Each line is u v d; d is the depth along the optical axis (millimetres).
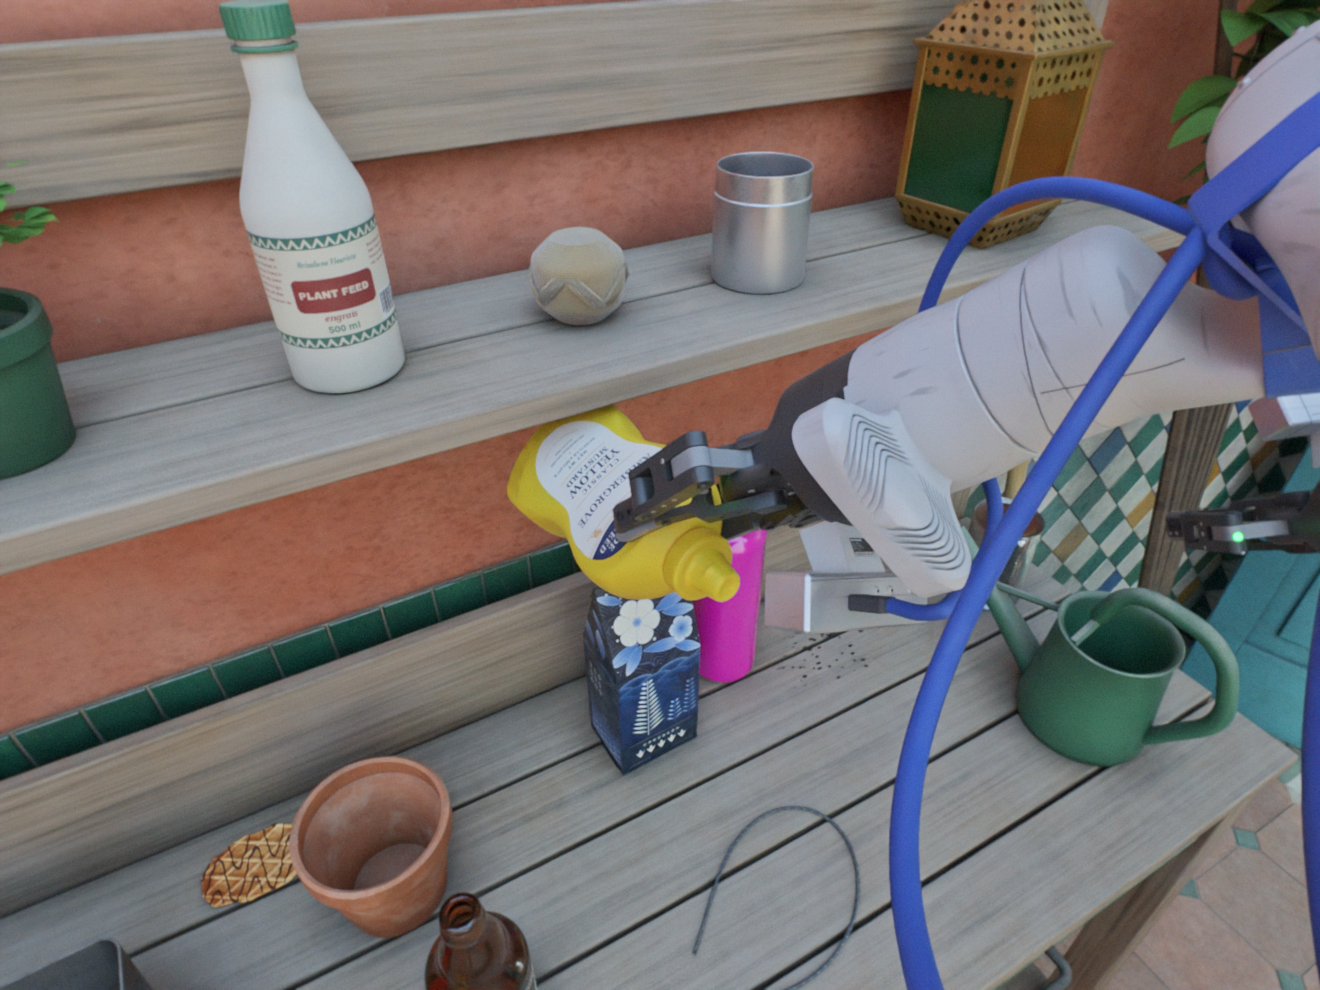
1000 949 631
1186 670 1838
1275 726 1765
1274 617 1668
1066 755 768
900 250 661
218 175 487
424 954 633
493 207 610
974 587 221
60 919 657
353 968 625
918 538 291
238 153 486
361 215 432
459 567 781
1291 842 1590
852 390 324
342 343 454
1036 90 583
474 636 757
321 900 578
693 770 765
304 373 467
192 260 531
